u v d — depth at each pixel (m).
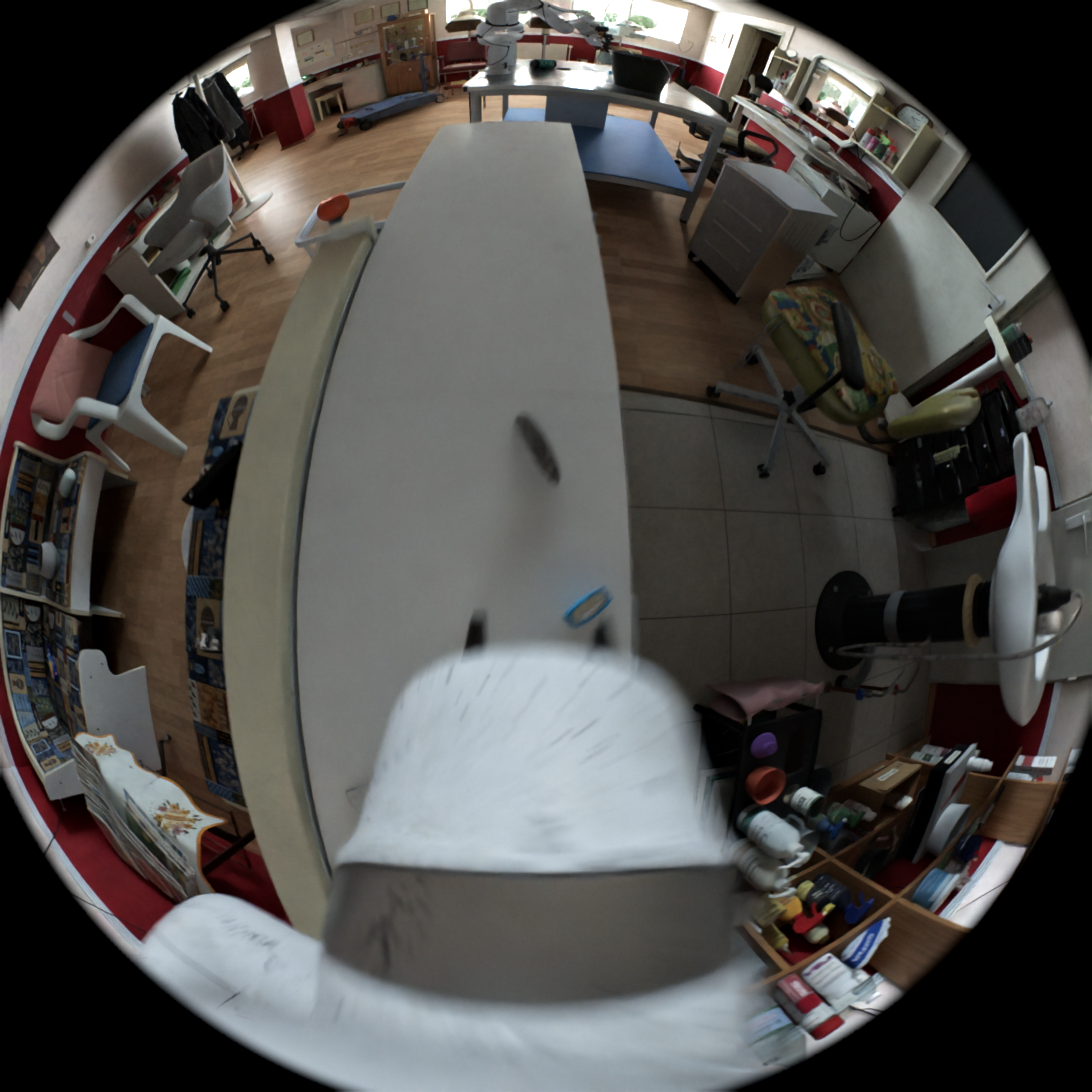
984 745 0.583
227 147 1.611
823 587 1.167
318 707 0.310
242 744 0.276
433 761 0.062
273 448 0.328
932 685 1.091
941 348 0.882
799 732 0.786
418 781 0.059
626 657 0.331
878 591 1.176
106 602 1.005
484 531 0.345
